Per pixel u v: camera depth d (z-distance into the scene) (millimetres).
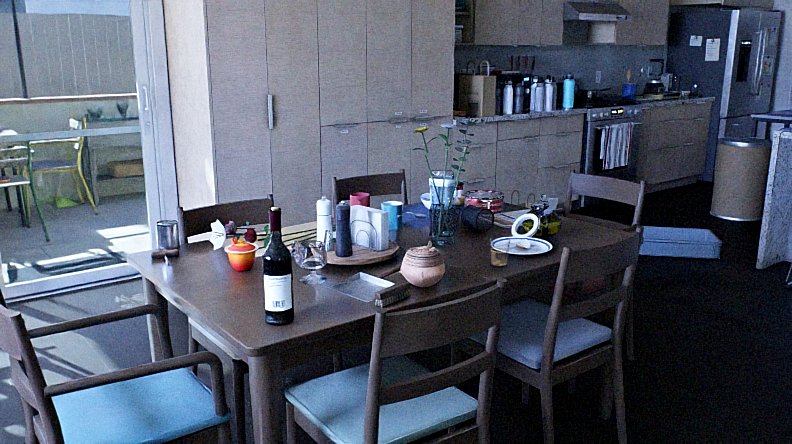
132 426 1804
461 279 2081
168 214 4442
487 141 5238
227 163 3982
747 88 7175
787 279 4156
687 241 4732
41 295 4061
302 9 4082
